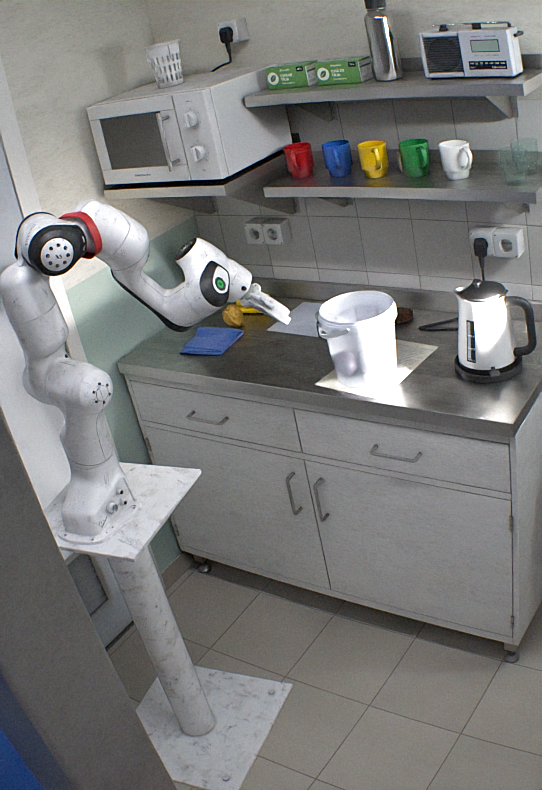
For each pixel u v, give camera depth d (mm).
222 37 2306
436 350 2255
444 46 1894
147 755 451
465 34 1824
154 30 2517
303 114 2394
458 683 2329
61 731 391
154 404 2618
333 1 2132
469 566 2205
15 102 2144
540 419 2064
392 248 2470
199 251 1862
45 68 2206
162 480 2014
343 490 2332
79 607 395
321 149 2426
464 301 2008
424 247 2405
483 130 2103
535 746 2051
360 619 2662
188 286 1847
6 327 2256
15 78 2126
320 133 2398
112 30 2387
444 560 2248
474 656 2409
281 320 1952
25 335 1676
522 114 2014
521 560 2114
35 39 2152
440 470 2092
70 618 390
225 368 2407
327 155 2237
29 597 367
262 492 2539
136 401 2669
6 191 2179
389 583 2427
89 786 411
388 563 2384
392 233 2442
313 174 2342
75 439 1809
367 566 2443
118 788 432
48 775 425
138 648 2728
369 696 2362
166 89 2253
